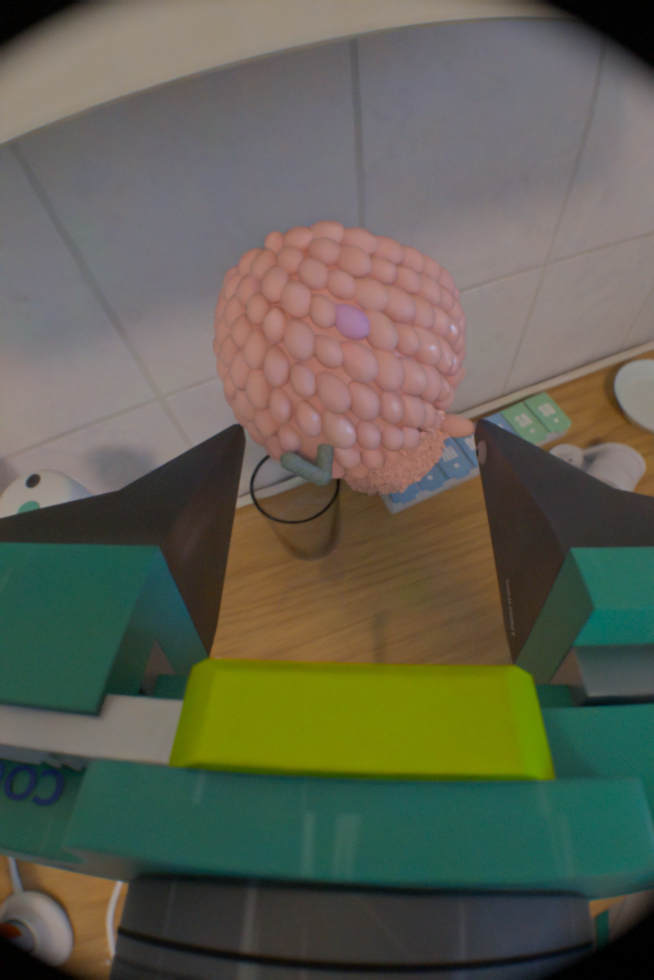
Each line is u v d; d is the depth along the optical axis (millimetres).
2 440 300
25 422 296
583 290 385
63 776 60
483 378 446
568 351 459
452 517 424
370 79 199
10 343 247
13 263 213
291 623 396
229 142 204
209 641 101
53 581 71
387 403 101
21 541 82
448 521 423
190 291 263
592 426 452
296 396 102
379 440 106
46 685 58
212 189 220
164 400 326
